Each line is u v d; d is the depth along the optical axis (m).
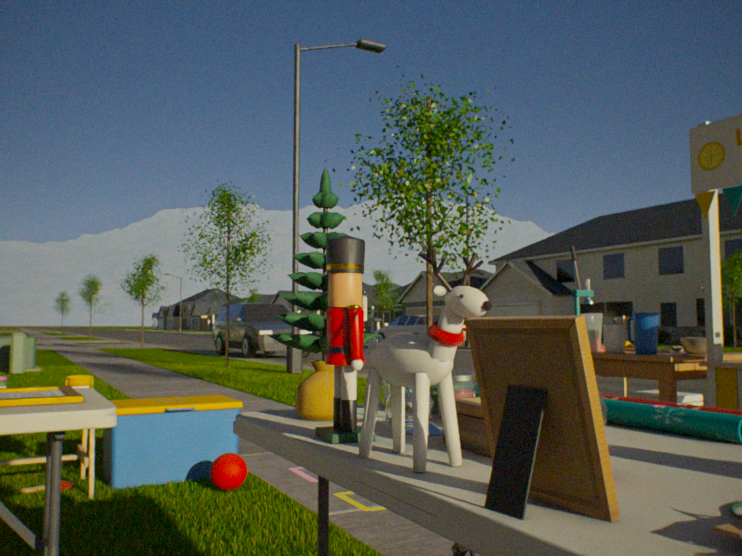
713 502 0.728
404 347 0.920
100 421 1.529
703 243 3.292
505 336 0.728
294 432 1.203
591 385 0.648
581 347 0.643
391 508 0.838
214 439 3.986
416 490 0.790
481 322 0.756
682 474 0.866
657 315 3.616
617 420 1.288
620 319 6.265
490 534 0.665
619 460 0.956
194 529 2.993
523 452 0.687
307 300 1.353
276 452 1.207
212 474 3.642
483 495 0.757
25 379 10.974
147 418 3.803
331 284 1.141
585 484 0.672
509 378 0.735
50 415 1.479
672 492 0.772
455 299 0.856
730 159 3.166
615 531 0.625
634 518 0.667
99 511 3.244
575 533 0.619
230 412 4.039
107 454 3.869
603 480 0.651
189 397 4.288
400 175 7.167
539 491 0.730
